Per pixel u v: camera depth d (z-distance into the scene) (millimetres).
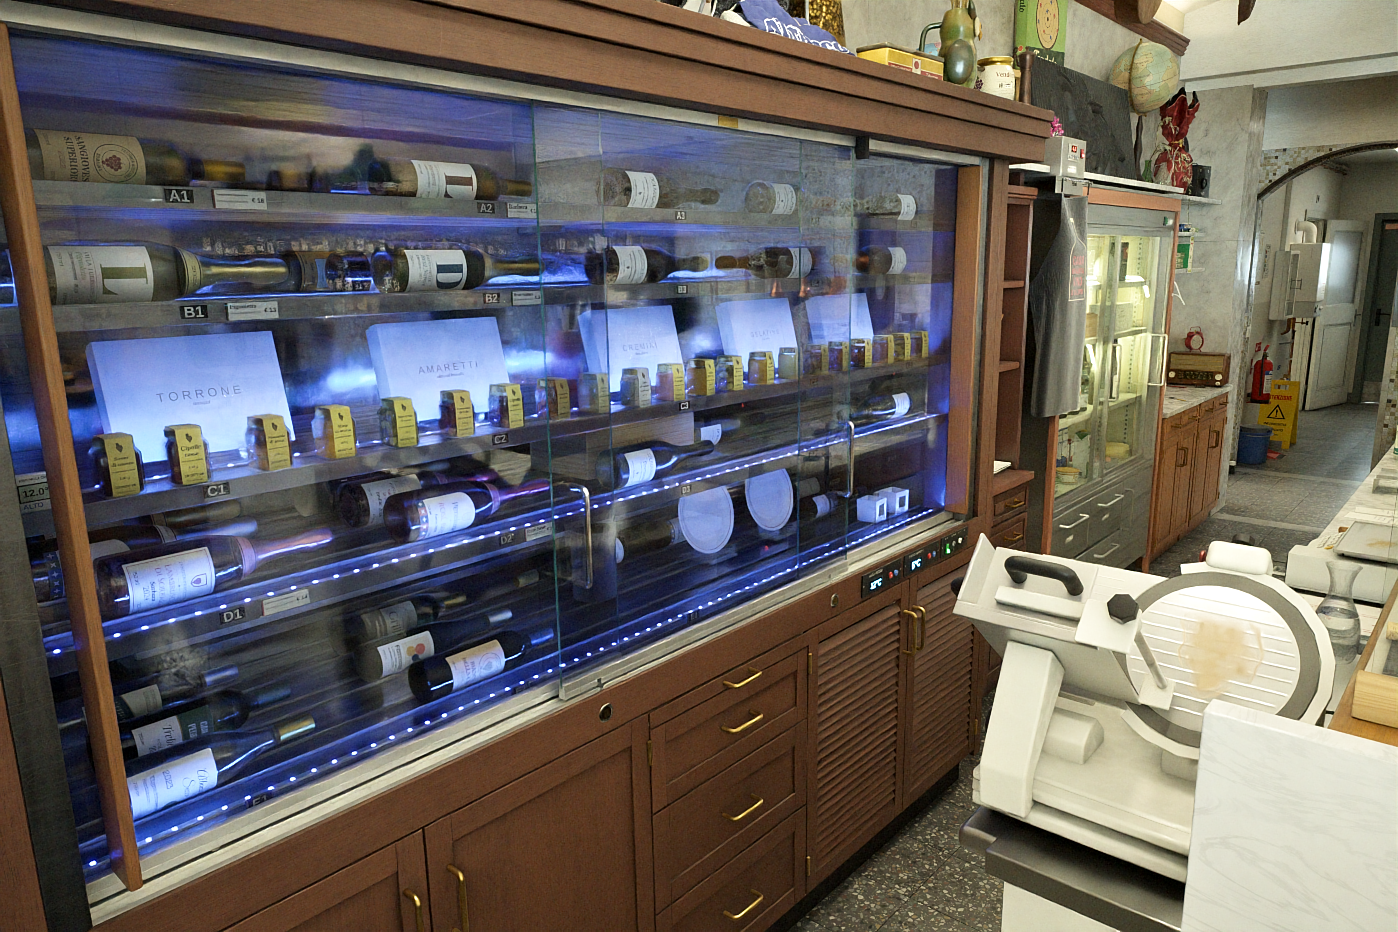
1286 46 5485
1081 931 1296
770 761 2230
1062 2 4292
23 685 1062
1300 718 1331
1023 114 2642
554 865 1734
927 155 2428
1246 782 1049
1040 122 2744
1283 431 8490
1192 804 1329
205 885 1244
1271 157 7135
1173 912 1236
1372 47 5226
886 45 2146
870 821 2647
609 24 1490
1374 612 2167
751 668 2099
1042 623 1273
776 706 2220
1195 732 1358
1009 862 1351
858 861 2722
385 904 1467
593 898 1825
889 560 2529
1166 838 1257
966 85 2527
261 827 1352
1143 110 4863
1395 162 10381
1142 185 4331
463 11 1306
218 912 1262
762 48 1772
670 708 1915
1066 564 1327
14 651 1052
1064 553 4209
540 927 1727
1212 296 6083
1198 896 1105
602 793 1807
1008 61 2675
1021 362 3643
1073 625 1278
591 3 1451
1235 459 7747
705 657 1983
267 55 1179
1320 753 995
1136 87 4759
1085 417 4427
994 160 2697
